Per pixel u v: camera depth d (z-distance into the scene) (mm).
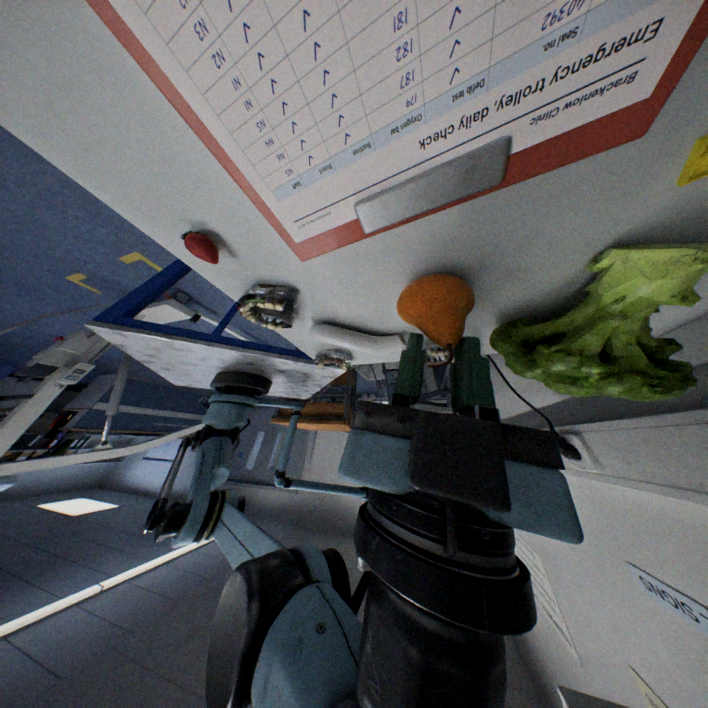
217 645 102
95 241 963
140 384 3211
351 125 100
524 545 882
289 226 149
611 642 478
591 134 100
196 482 313
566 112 94
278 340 1878
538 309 233
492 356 898
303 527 2809
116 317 346
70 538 2307
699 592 293
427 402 660
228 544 211
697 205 130
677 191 123
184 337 373
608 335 160
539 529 69
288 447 530
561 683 760
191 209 143
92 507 3245
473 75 85
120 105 99
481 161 105
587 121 96
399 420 101
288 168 117
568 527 68
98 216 851
